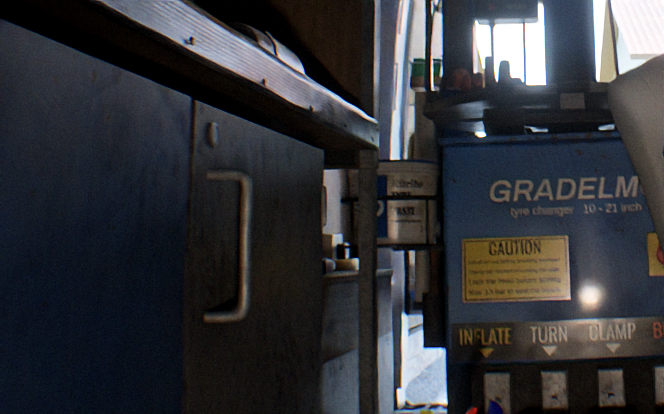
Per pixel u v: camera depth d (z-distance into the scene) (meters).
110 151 0.577
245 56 0.833
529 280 1.402
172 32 0.676
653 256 1.401
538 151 1.448
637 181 1.439
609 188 1.437
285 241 0.941
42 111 0.498
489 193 1.432
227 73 0.785
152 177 0.638
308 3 1.466
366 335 1.356
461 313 1.389
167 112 0.669
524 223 1.422
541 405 1.530
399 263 2.393
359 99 1.431
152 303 0.625
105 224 0.565
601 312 1.393
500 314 1.390
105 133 0.572
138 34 0.639
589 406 1.566
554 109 1.679
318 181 1.080
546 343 1.381
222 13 1.460
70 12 0.574
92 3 0.552
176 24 0.685
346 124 1.202
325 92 1.112
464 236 1.416
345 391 1.505
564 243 1.416
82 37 0.641
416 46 3.025
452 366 1.372
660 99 0.931
